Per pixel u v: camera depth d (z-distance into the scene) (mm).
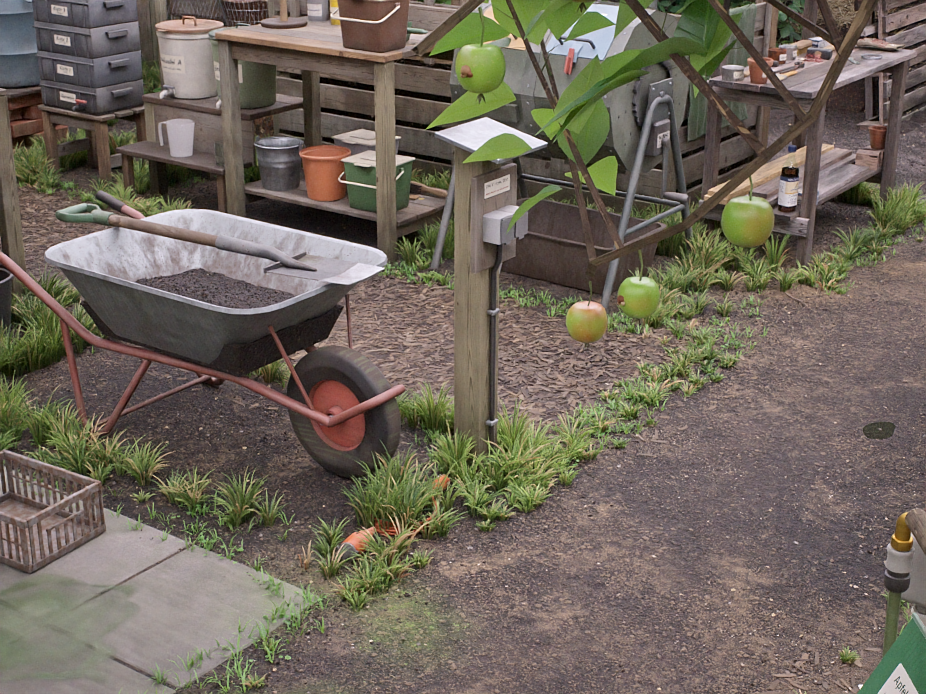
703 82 895
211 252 4526
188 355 4046
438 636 3323
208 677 3168
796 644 3298
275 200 6764
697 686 3143
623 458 4198
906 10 8171
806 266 5805
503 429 4230
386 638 3314
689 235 5747
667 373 4747
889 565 1942
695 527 3816
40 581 3534
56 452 4069
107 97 6781
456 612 3419
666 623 3377
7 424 4263
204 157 6452
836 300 5490
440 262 5901
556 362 4895
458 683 3149
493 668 3202
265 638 3300
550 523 3830
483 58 792
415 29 5753
